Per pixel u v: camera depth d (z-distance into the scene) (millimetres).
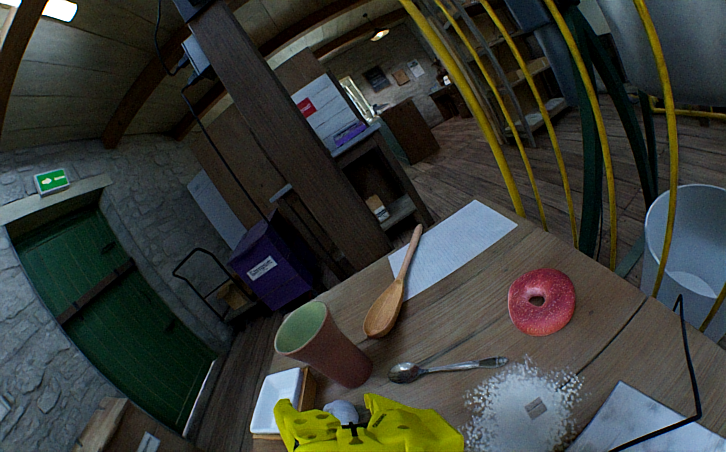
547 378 154
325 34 3415
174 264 1883
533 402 143
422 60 5069
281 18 2202
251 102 435
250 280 1743
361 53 4900
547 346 182
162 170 2269
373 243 561
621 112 384
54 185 701
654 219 365
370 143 1590
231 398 1247
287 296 1821
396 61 5034
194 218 2539
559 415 115
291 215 1664
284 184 2206
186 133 2854
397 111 3424
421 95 5353
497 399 169
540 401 139
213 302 2135
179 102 2275
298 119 461
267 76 422
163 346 1436
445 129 4659
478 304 295
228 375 1542
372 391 264
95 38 551
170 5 902
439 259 431
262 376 1347
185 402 1241
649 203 494
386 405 112
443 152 3342
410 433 61
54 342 393
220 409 1169
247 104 435
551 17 319
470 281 341
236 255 1666
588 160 411
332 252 2042
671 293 222
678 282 197
